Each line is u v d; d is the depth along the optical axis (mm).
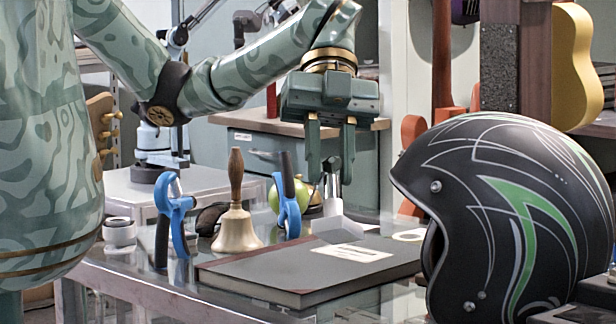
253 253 1812
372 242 1866
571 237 1410
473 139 1439
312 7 1504
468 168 1418
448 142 1451
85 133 1341
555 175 1414
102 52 1635
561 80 2637
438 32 2699
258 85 1615
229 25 4537
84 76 5313
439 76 2715
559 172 1418
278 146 3956
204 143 4741
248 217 1931
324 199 1427
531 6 2506
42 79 1233
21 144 1200
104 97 2242
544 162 1418
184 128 3732
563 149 1445
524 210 1397
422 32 4043
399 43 3975
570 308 1363
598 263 1447
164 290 1759
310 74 1470
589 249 1426
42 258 1274
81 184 1305
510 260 1403
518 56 2503
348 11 1505
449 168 1428
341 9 1505
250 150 4006
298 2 4303
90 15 1599
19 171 1209
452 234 1416
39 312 4675
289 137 3912
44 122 1230
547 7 2543
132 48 1636
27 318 4599
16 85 1190
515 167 1409
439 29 2698
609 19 4363
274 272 1708
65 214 1271
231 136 4126
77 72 1354
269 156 3996
